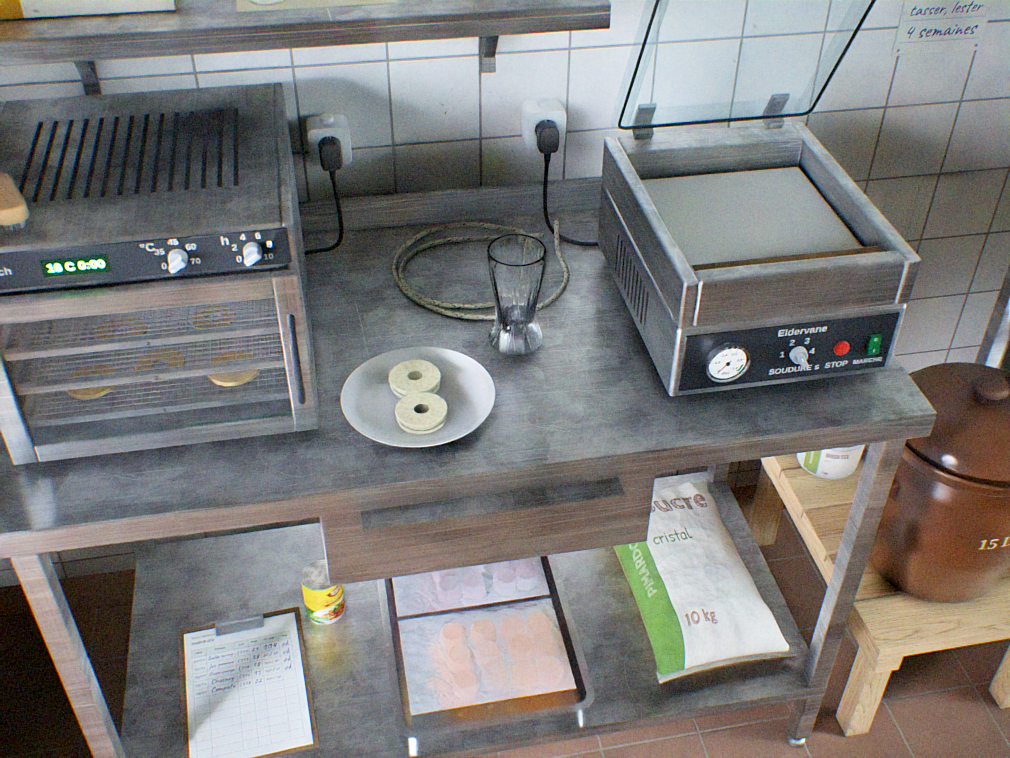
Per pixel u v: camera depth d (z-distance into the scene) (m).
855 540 1.781
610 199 1.760
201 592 2.188
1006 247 2.280
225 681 2.023
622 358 1.662
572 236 1.927
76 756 2.126
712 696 2.022
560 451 1.502
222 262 1.325
